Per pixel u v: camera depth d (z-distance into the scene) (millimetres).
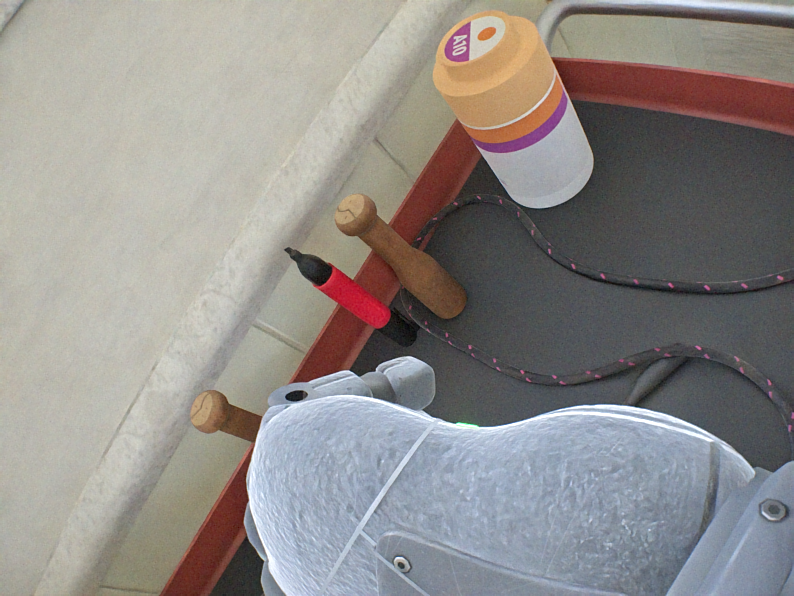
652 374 303
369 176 492
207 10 344
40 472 363
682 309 320
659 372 301
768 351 276
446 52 334
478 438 79
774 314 282
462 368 396
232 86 379
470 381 387
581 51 662
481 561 68
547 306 379
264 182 425
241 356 460
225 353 439
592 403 328
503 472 71
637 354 310
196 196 390
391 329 409
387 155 503
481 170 478
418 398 160
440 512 73
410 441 81
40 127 297
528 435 73
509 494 68
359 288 375
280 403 143
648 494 61
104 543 399
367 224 325
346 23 424
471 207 464
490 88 314
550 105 337
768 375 270
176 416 415
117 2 301
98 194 339
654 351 302
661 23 807
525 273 402
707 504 58
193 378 415
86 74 305
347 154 449
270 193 425
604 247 373
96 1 292
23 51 273
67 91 301
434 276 382
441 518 72
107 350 378
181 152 370
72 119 310
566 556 63
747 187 325
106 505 393
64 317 347
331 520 82
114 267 363
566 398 340
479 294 418
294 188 428
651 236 354
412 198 455
